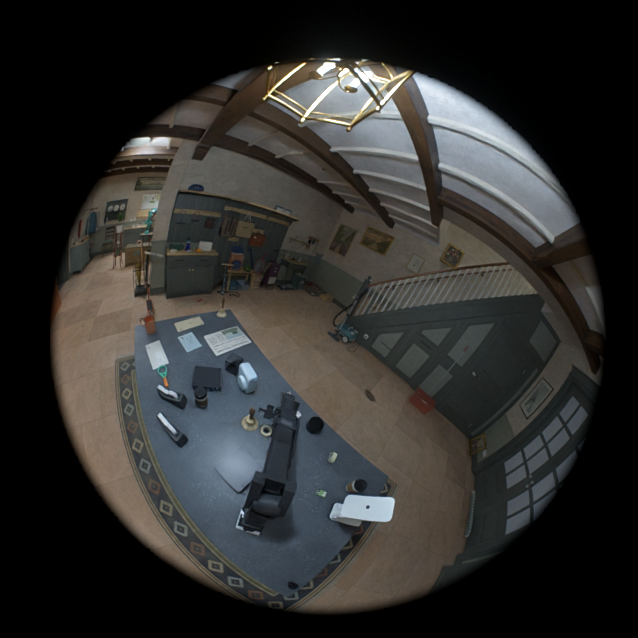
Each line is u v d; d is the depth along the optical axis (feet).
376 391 8.251
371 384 8.561
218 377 2.464
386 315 10.044
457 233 8.589
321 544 1.025
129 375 2.864
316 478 1.931
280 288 13.691
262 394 2.790
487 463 4.567
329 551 0.938
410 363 9.693
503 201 1.683
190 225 5.879
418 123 1.018
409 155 2.632
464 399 7.776
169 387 1.889
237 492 1.315
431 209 4.683
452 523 2.537
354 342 11.199
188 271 6.647
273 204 8.833
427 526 2.630
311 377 7.236
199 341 2.950
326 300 15.389
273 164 5.899
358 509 1.105
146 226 7.521
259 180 6.853
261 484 0.708
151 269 4.776
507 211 1.950
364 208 11.353
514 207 1.491
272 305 10.829
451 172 2.245
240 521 0.828
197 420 1.815
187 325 3.064
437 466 5.252
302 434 2.493
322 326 11.404
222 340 3.280
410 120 1.030
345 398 7.034
